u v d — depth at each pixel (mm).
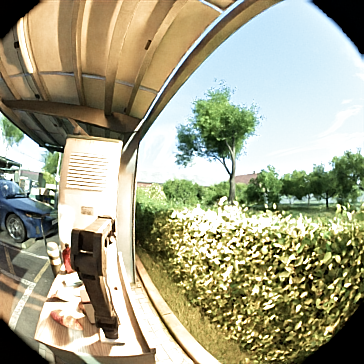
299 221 626
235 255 968
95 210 1132
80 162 1098
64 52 663
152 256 2548
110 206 1202
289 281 484
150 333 726
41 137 2942
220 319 817
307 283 398
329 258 296
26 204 1937
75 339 133
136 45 809
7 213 1351
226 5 335
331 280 232
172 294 1336
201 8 412
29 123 1971
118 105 1785
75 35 460
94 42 679
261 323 517
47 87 1095
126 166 1825
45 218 2179
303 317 243
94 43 691
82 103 1488
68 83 1161
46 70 792
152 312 1072
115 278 678
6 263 627
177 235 1681
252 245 860
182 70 1000
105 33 610
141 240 3538
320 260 377
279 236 634
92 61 917
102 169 1197
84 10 271
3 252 769
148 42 771
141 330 281
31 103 1096
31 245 1632
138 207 4086
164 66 1081
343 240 286
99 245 266
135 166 1882
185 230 1625
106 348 155
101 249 264
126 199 1787
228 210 1216
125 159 1826
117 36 562
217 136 12499
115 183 1254
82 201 1084
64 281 469
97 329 240
